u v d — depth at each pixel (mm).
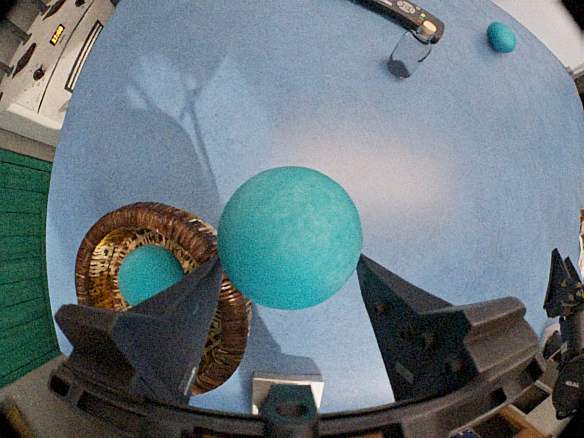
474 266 275
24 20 251
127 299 189
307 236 87
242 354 192
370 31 280
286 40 278
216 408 265
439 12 286
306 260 88
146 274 190
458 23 286
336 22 280
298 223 88
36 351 564
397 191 275
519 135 282
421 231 275
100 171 270
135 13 276
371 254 273
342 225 93
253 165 273
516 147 281
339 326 271
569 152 287
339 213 94
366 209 274
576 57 209
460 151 278
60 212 267
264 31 278
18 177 560
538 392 710
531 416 474
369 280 106
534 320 276
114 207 269
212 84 275
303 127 275
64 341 262
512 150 281
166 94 274
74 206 268
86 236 184
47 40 334
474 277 275
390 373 83
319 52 278
